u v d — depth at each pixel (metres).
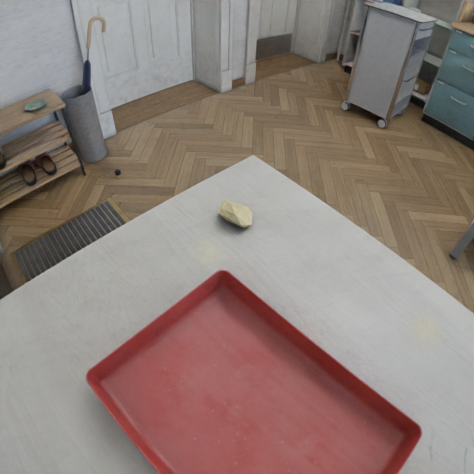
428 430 0.267
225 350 0.319
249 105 2.481
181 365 0.306
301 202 0.467
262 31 2.937
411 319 0.350
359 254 0.410
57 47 1.525
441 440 0.259
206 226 0.429
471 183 2.016
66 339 0.315
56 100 1.515
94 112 1.747
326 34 3.038
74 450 0.243
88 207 1.683
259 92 2.650
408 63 1.973
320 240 0.422
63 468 0.230
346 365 0.314
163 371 0.301
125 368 0.299
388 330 0.341
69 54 1.602
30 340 0.309
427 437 0.262
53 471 0.227
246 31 2.389
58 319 0.329
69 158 1.824
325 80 2.928
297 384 0.299
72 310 0.338
